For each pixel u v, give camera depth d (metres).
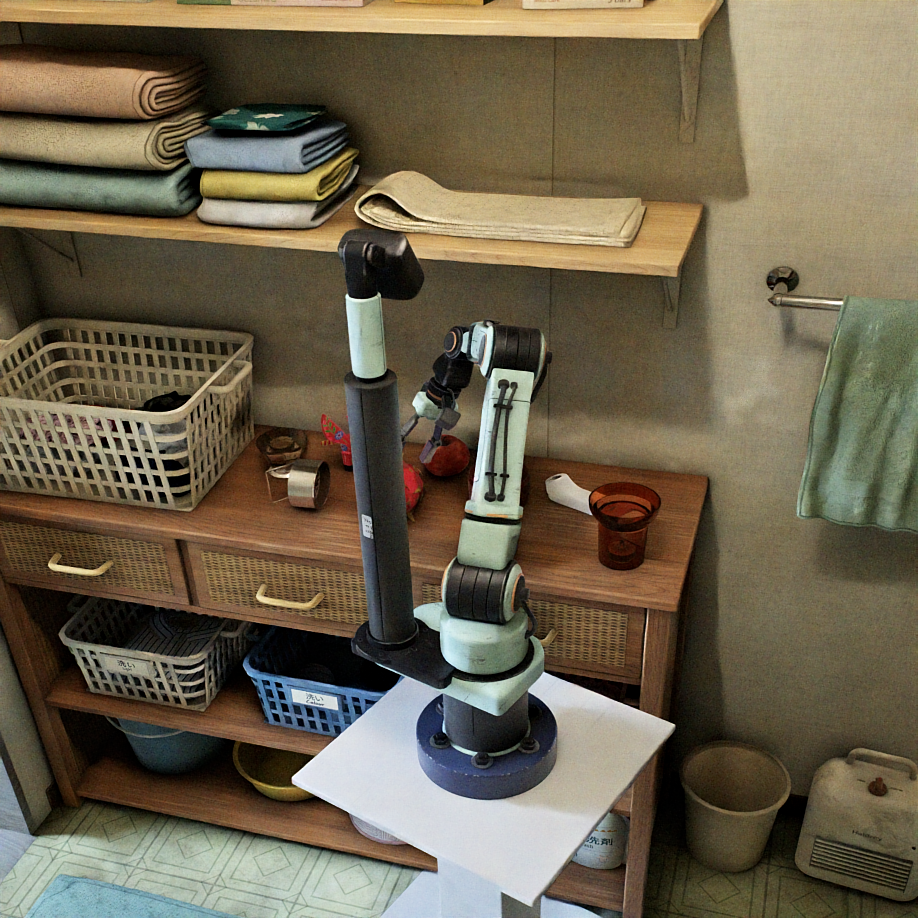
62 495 1.821
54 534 1.831
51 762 2.206
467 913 1.618
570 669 1.694
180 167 1.590
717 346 1.689
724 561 1.907
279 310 1.868
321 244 1.508
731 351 1.687
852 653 1.942
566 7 1.326
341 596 1.732
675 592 1.566
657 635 1.601
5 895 2.105
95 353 1.973
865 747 2.053
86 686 2.131
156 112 1.515
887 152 1.472
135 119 1.552
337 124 1.591
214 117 1.522
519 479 1.294
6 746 2.100
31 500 1.822
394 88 1.603
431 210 1.518
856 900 2.035
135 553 1.804
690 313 1.671
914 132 1.451
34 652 2.053
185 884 2.110
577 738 1.493
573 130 1.567
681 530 1.691
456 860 1.334
